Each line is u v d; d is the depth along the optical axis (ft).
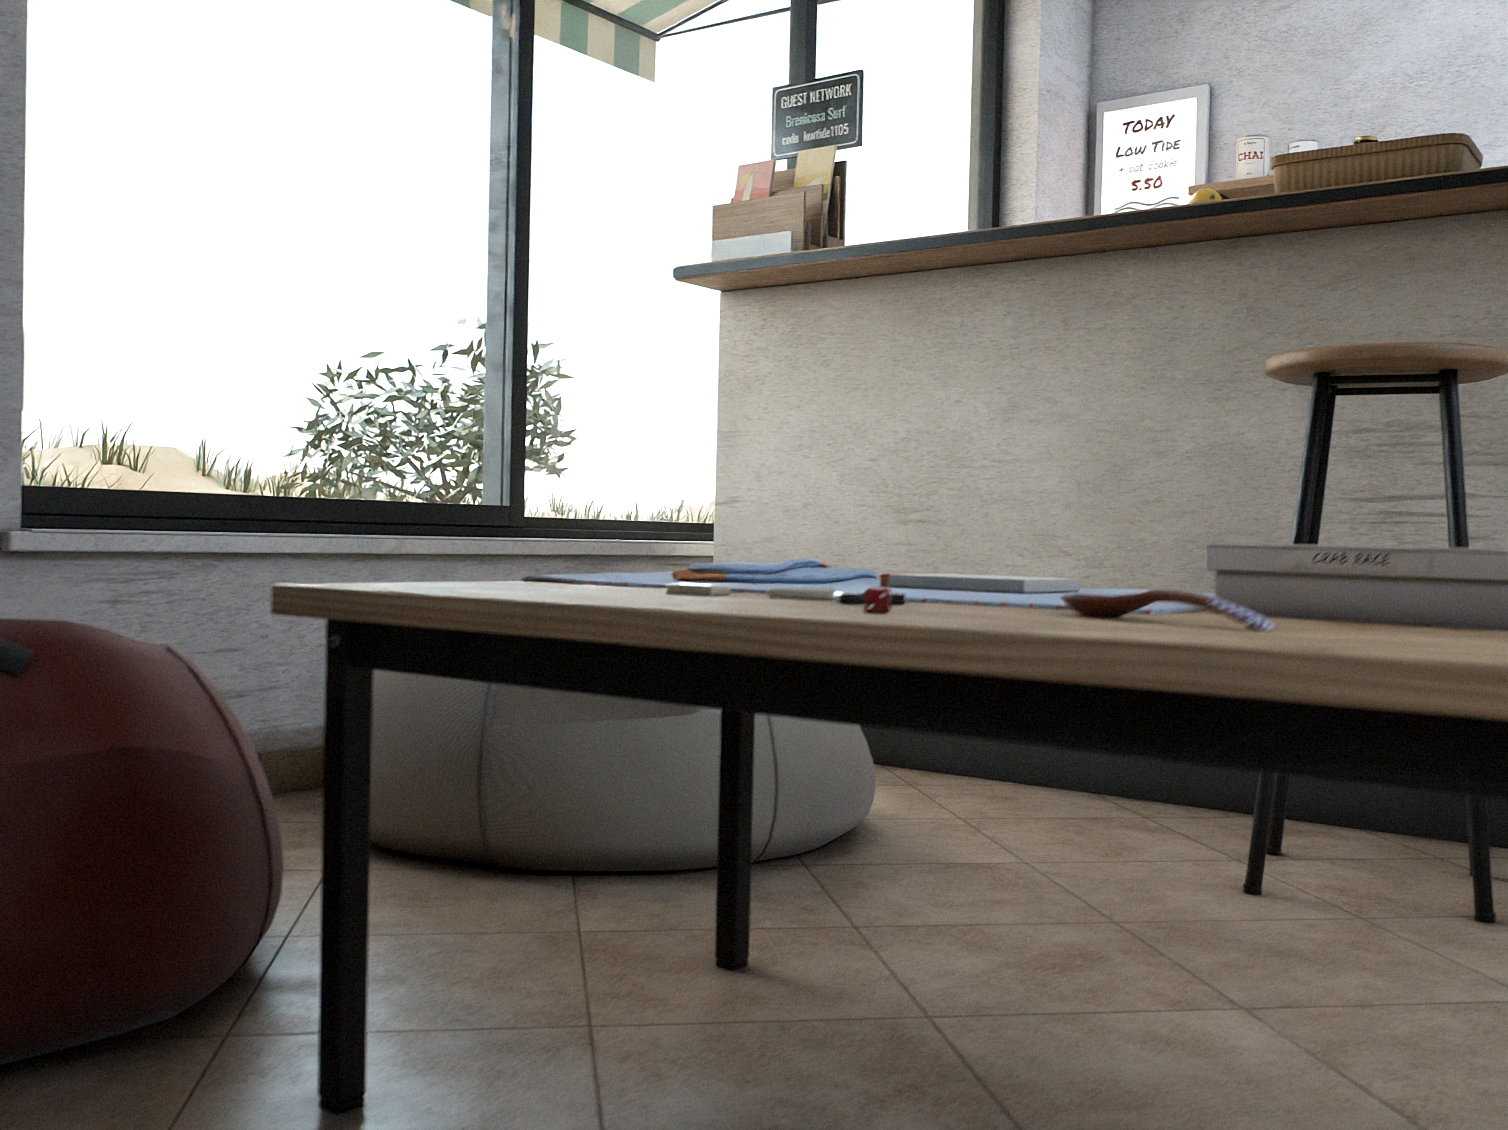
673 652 3.117
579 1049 4.313
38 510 7.504
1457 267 7.741
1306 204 7.695
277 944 5.319
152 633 7.673
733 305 10.679
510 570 9.708
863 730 9.991
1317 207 7.677
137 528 7.922
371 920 5.675
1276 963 5.385
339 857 3.777
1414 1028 4.686
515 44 10.094
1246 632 2.662
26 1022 3.968
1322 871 6.950
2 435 7.020
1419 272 7.855
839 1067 4.217
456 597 3.361
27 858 3.941
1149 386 8.768
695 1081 4.082
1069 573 9.083
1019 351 9.288
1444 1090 4.151
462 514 9.792
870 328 9.964
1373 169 7.698
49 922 3.971
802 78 12.975
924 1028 4.572
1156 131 16.096
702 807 6.449
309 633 8.456
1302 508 6.491
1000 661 2.519
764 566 4.576
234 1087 3.958
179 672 4.658
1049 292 9.162
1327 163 7.827
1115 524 8.900
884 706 2.798
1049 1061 4.307
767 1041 4.420
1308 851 7.404
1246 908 6.198
